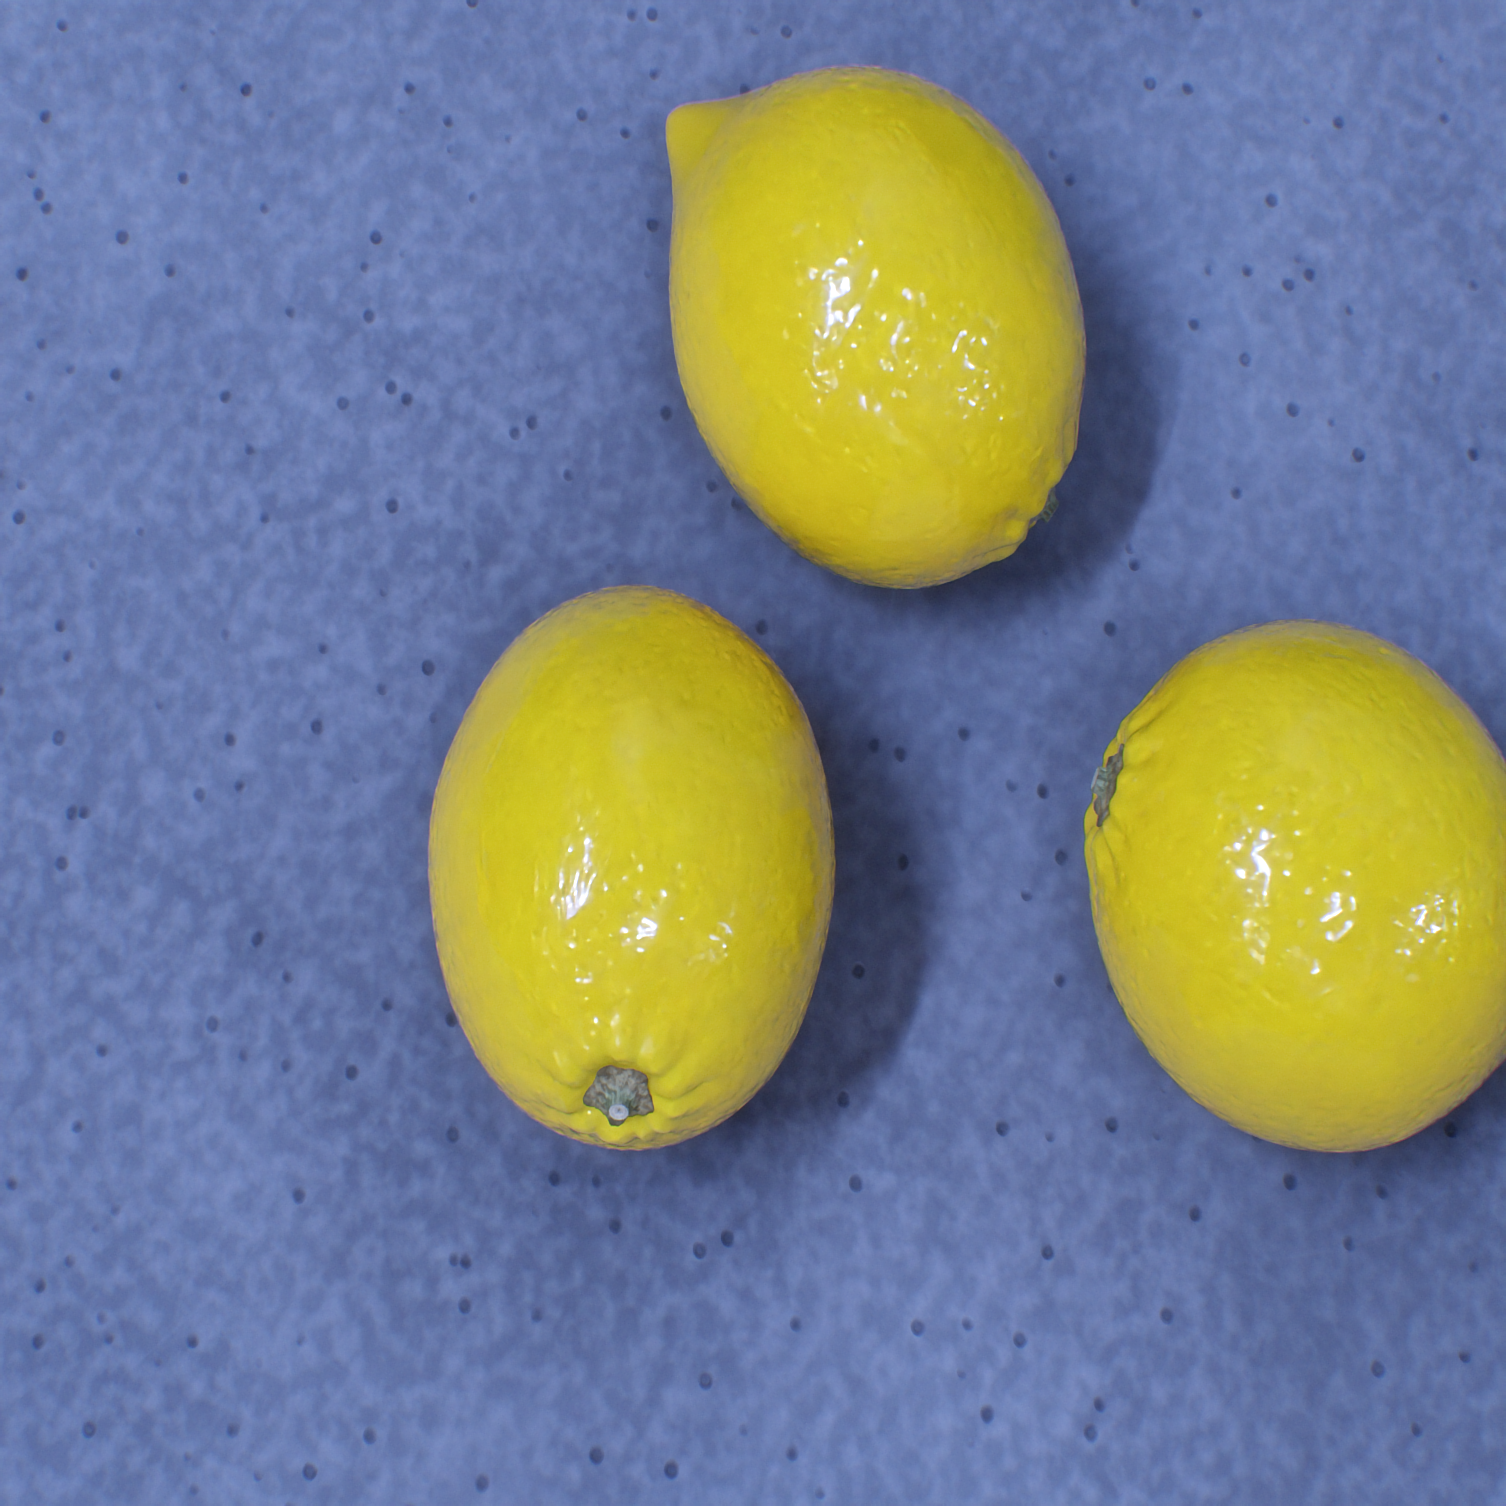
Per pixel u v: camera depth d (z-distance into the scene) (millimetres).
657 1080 425
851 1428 459
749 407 454
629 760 421
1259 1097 433
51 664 495
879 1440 459
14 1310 466
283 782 489
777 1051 437
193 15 529
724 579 498
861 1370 462
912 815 486
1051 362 454
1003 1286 465
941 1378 461
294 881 485
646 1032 421
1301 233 514
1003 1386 461
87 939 482
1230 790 423
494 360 509
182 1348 464
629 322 511
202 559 500
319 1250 468
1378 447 503
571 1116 430
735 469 465
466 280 514
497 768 429
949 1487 457
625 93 523
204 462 505
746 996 425
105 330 512
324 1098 475
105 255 516
